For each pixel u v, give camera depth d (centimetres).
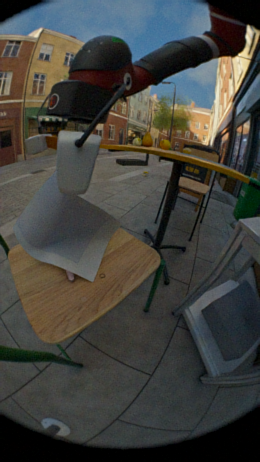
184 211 162.9
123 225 127.1
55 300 22.6
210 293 53.5
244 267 52.8
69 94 10.7
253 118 146.7
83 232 36.1
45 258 29.1
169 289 72.2
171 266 88.0
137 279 29.8
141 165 424.8
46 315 19.2
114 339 46.1
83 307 22.5
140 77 18.8
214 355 25.6
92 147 13.0
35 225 26.9
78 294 24.9
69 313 20.8
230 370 16.2
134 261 34.6
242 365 18.8
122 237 42.7
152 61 15.1
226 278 75.8
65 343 40.3
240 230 27.0
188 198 205.2
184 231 125.4
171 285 74.6
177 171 62.7
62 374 25.7
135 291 70.9
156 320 55.4
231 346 22.7
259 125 142.3
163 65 15.5
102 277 29.2
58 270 29.4
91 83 11.5
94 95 12.8
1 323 36.1
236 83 191.4
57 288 25.2
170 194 70.1
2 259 73.1
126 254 36.6
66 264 28.4
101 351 40.0
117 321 54.6
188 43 8.5
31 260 30.3
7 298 50.5
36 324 16.9
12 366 18.4
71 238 34.7
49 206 25.6
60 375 24.9
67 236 34.1
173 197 70.6
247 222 25.7
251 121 155.4
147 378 28.2
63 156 12.3
